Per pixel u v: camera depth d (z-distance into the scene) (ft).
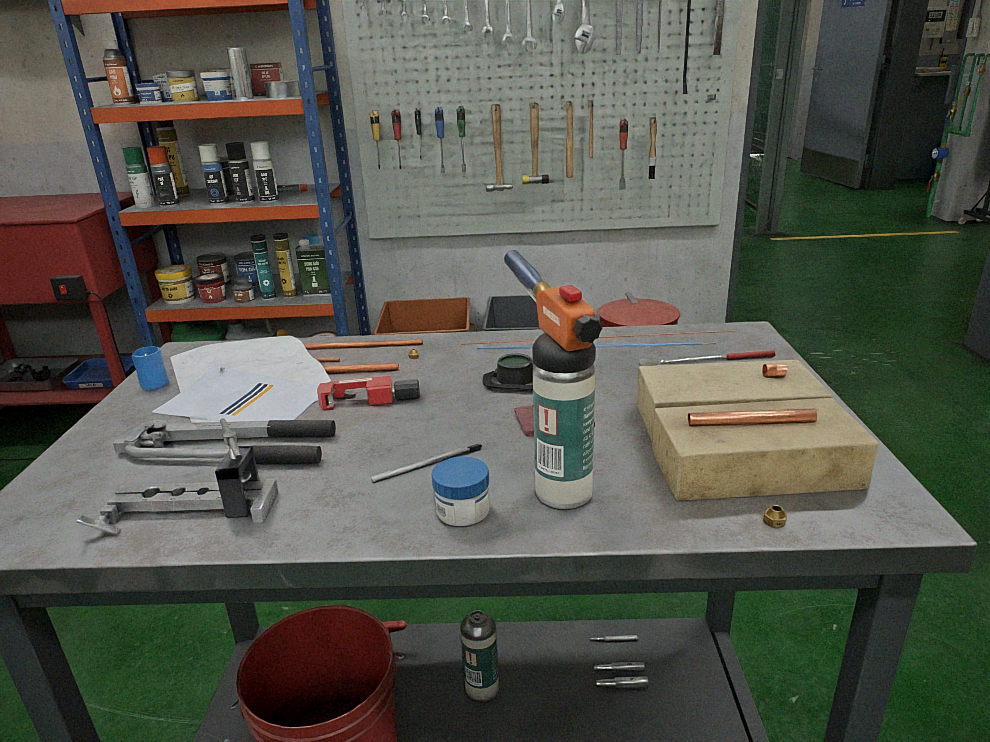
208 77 7.520
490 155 8.848
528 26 8.065
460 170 8.932
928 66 20.666
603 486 2.818
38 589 2.564
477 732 4.362
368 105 8.718
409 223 9.231
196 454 3.093
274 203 8.061
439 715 4.485
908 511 2.589
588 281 9.639
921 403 9.066
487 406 3.481
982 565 6.334
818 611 5.922
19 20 8.373
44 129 8.898
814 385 3.068
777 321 11.816
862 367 10.092
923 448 8.110
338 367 3.897
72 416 9.789
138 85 7.572
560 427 2.529
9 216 7.902
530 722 4.410
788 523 2.557
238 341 4.366
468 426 3.308
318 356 4.143
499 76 8.554
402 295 9.766
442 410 3.464
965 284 13.055
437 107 8.409
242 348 4.217
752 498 2.703
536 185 8.997
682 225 9.187
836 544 2.442
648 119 8.638
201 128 8.864
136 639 5.975
